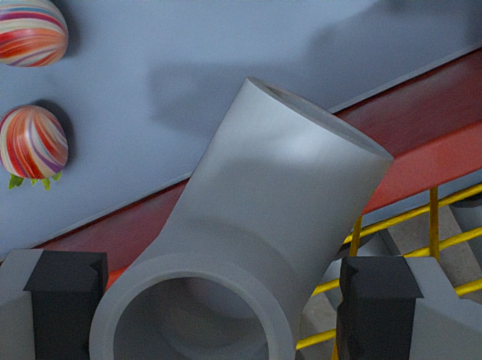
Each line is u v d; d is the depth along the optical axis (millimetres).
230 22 444
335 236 126
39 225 529
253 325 140
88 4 456
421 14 422
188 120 475
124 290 105
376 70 440
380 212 703
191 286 149
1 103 494
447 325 111
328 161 119
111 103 480
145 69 466
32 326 116
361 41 435
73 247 499
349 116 445
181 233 116
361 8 427
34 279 118
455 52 430
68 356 119
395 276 123
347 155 119
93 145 495
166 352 125
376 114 425
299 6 433
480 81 389
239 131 123
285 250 122
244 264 105
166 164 491
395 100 429
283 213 120
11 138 456
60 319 117
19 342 114
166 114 476
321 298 1625
